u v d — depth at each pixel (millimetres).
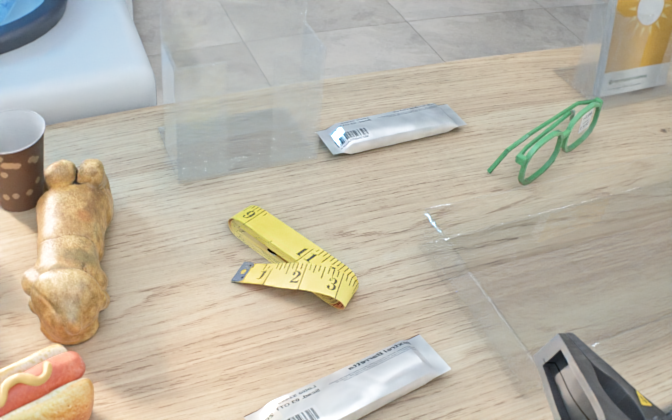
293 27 2784
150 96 713
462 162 681
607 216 644
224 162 656
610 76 763
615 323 555
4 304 521
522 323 550
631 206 657
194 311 535
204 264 568
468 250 601
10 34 696
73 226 526
